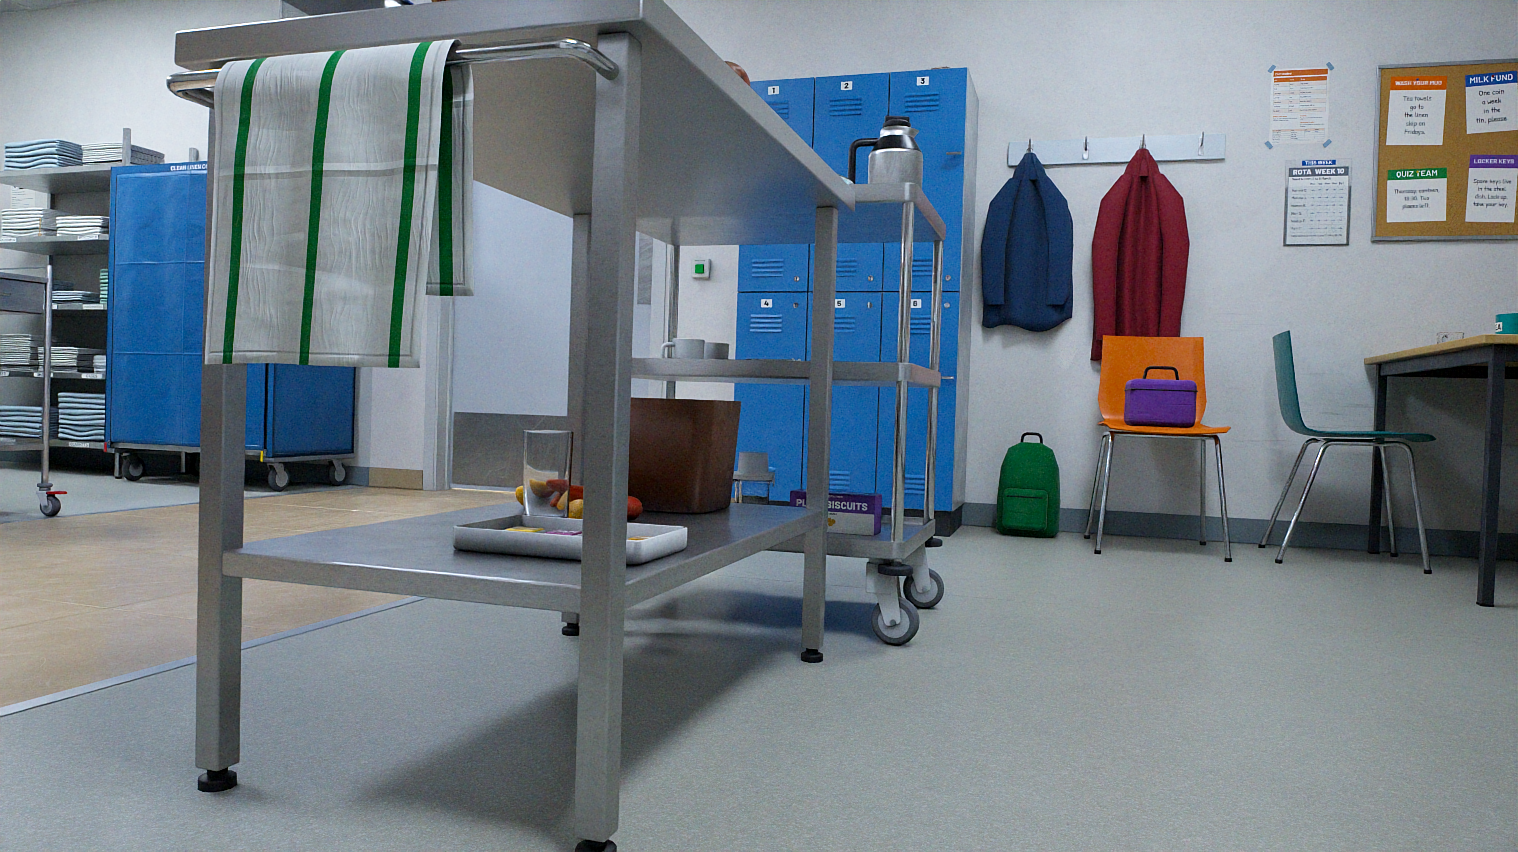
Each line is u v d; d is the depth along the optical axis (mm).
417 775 1275
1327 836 1170
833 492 2310
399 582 1116
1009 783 1316
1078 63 4149
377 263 1005
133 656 1781
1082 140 4130
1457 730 1593
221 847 1051
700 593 2573
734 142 1452
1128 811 1232
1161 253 3999
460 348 5161
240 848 1051
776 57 4536
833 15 4456
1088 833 1164
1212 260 4004
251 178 1040
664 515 1728
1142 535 4085
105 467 5745
